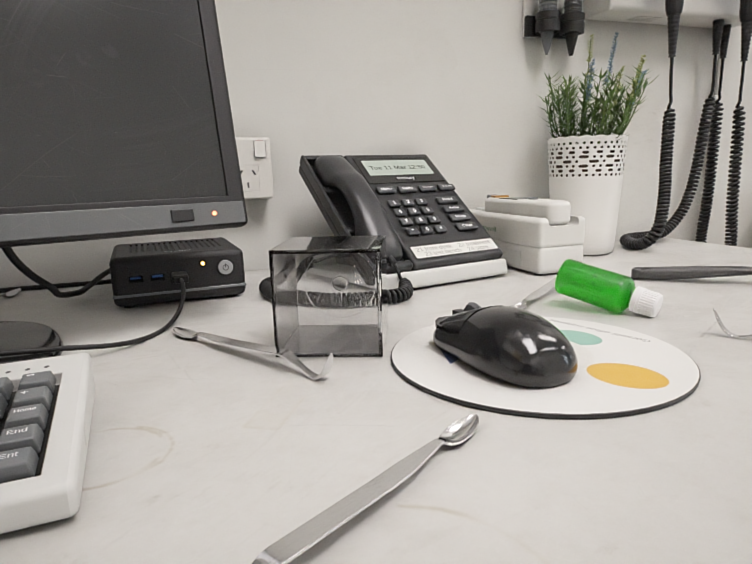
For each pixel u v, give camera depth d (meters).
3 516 0.199
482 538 0.196
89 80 0.412
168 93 0.445
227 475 0.242
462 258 0.639
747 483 0.225
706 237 1.007
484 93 0.816
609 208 0.772
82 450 0.239
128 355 0.408
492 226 0.735
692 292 0.554
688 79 0.931
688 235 0.993
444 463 0.246
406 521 0.207
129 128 0.427
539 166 0.868
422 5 0.762
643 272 0.611
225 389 0.338
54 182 0.397
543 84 0.844
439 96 0.794
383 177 0.701
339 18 0.730
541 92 0.846
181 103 0.450
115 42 0.424
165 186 0.440
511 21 0.809
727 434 0.265
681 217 0.911
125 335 0.460
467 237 0.668
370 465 0.247
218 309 0.540
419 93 0.783
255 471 0.244
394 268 0.592
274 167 0.737
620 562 0.182
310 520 0.192
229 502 0.222
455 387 0.323
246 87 0.708
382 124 0.774
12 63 0.385
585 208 0.770
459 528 0.202
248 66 0.704
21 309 0.563
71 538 0.202
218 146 0.466
